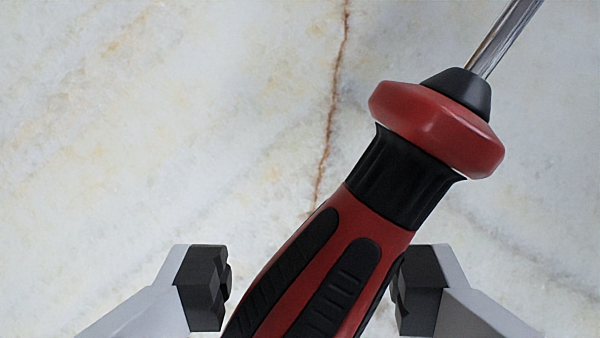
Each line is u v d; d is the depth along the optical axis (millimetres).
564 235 271
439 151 68
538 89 270
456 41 272
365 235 77
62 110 290
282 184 281
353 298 78
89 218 290
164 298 83
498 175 272
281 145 281
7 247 294
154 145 286
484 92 72
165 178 286
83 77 288
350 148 278
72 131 290
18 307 295
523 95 270
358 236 77
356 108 277
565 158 270
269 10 279
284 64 280
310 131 279
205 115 284
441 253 90
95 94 288
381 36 275
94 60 288
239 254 284
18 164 293
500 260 273
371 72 276
